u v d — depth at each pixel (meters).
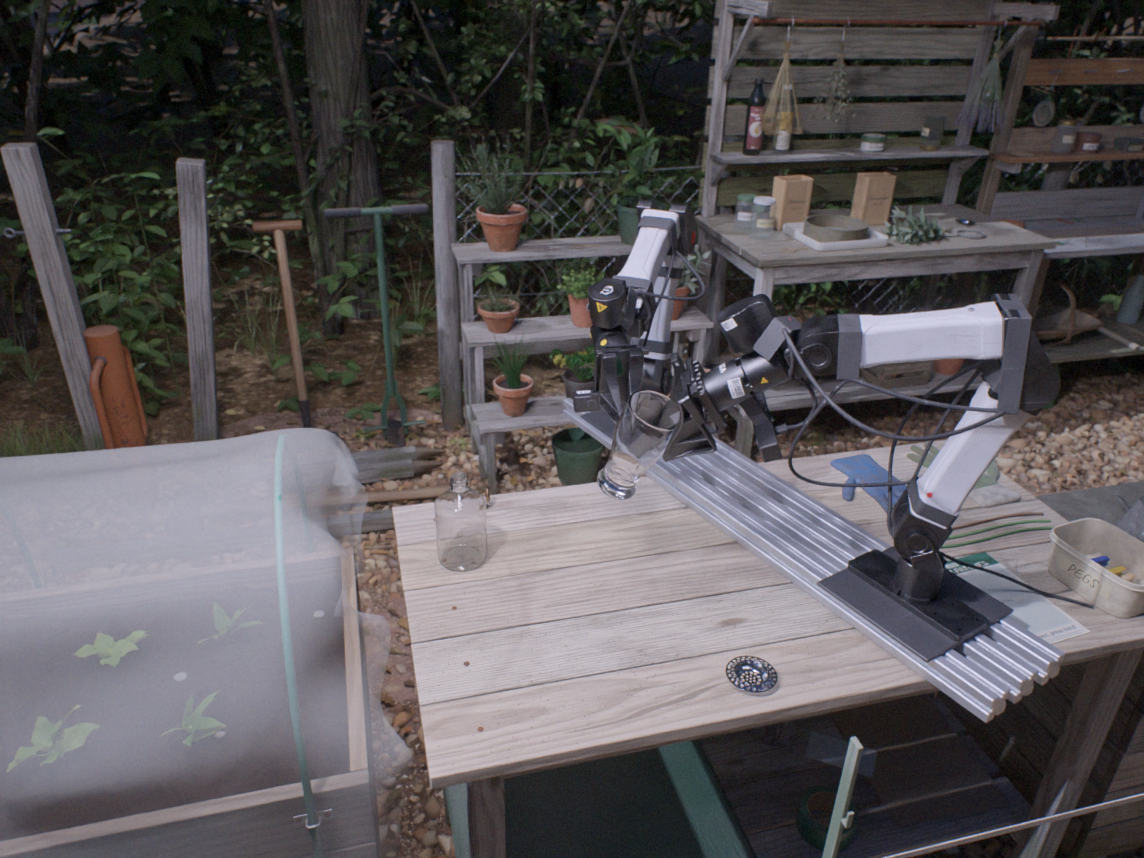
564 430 3.075
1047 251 3.175
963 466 1.139
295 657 1.302
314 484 2.950
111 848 0.995
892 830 1.584
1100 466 3.278
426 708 1.118
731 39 2.903
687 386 1.152
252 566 1.420
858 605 1.250
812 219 3.000
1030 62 3.230
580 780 1.657
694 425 1.175
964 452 1.130
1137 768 1.617
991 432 1.107
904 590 1.245
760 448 1.175
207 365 2.895
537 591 1.332
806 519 1.495
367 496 2.861
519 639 1.237
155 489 2.865
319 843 1.063
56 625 1.343
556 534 1.467
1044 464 3.233
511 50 4.265
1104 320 3.852
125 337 3.158
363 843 1.104
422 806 1.889
